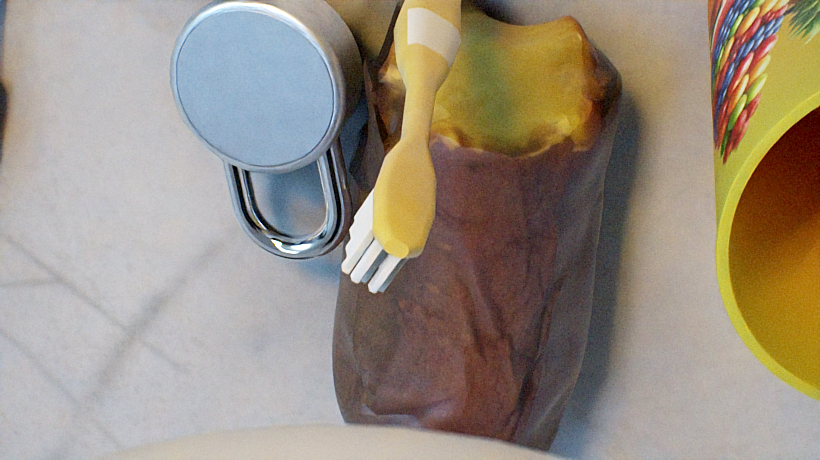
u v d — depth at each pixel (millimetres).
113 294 484
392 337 425
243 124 418
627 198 455
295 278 476
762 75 328
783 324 343
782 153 411
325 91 407
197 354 492
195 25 409
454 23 346
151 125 455
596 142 401
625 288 470
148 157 460
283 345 488
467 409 422
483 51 401
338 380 450
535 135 394
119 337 491
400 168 282
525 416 429
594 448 498
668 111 442
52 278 482
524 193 395
